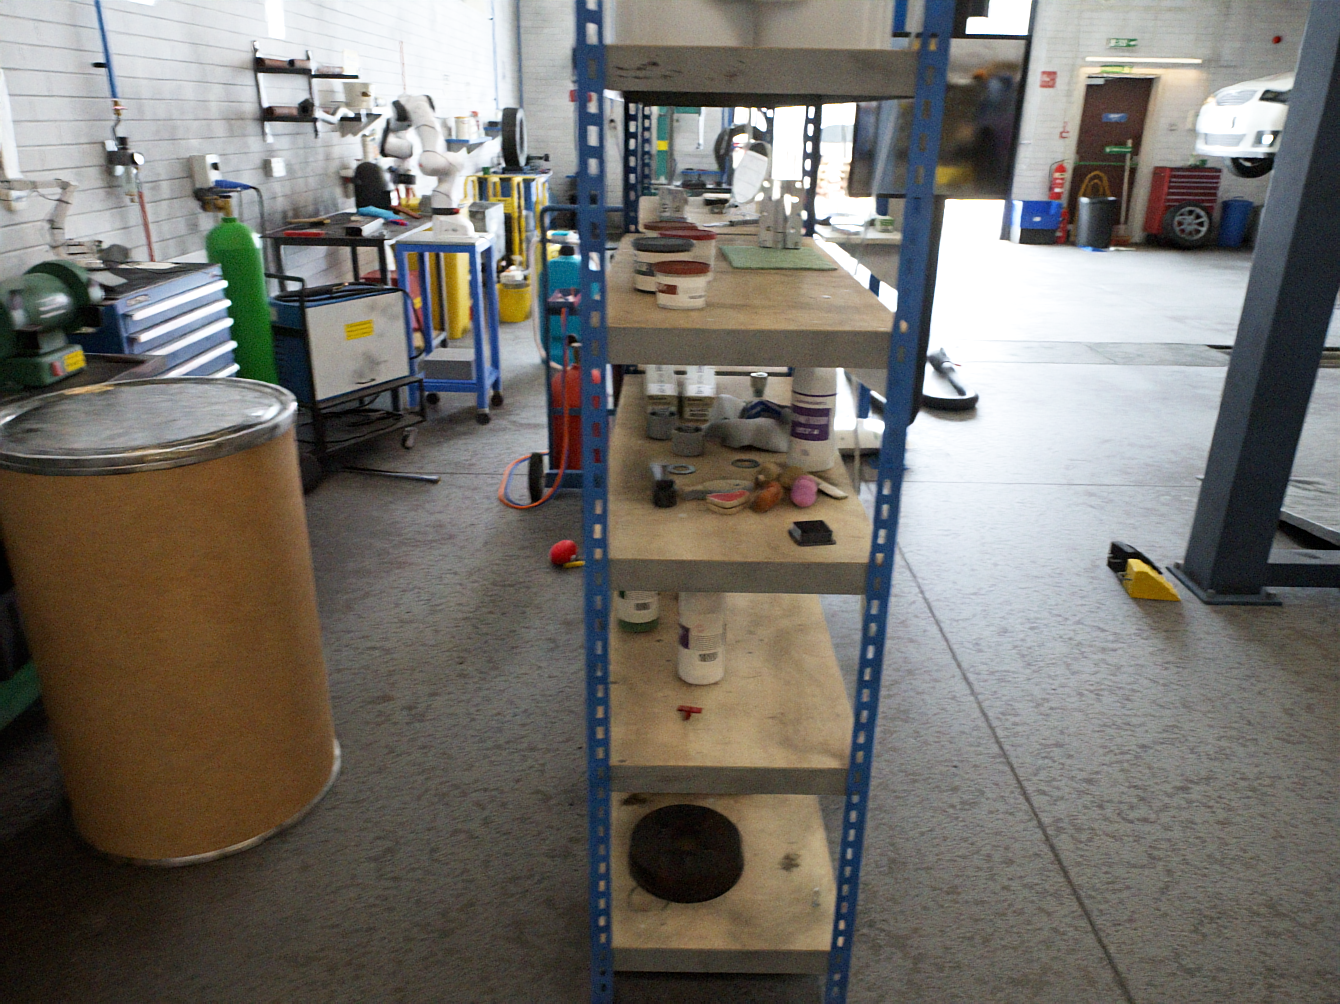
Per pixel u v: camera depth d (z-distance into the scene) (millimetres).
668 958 1707
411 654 2874
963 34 3665
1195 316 8192
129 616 1846
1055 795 2325
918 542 3703
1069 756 2469
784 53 1183
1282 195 2929
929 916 1965
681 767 1561
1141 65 12467
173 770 1980
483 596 3226
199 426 1903
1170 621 3151
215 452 1816
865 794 1577
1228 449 3190
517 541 3644
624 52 1183
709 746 1610
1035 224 12742
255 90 4772
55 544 1791
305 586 2134
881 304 1490
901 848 2146
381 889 2006
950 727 2578
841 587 1444
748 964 1711
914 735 2541
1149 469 4536
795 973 1828
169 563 1837
